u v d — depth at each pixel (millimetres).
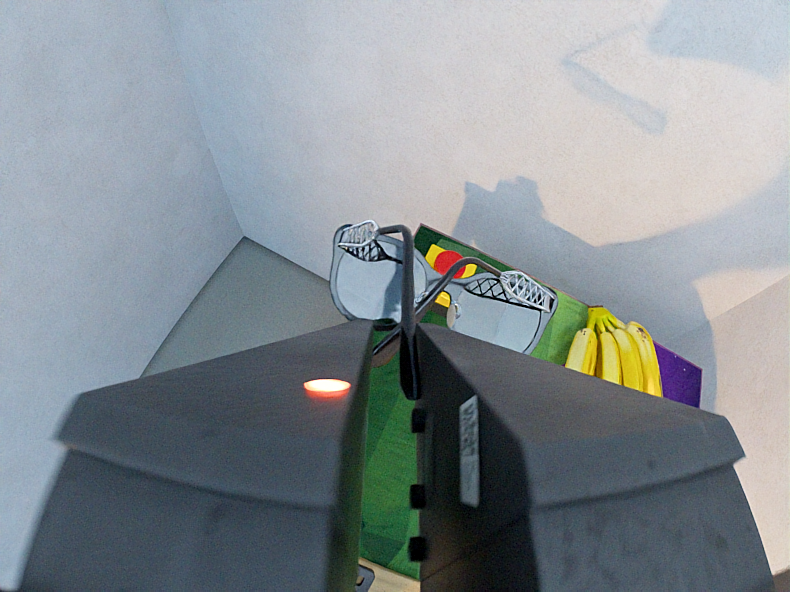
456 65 482
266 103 731
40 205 526
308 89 649
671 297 628
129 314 972
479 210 726
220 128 887
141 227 881
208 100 802
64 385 761
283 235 1270
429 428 69
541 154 545
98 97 546
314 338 68
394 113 616
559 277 769
